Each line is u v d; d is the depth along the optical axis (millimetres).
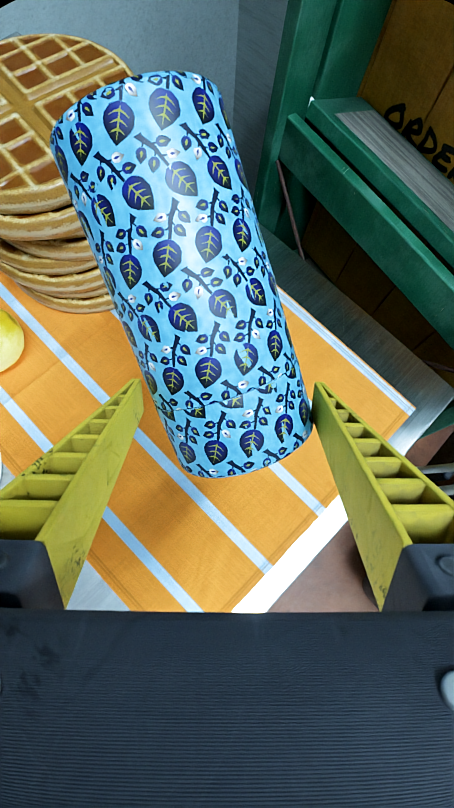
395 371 388
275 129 430
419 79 402
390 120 457
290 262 417
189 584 322
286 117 421
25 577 71
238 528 337
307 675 50
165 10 715
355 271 663
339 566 1149
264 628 56
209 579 324
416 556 76
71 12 604
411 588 75
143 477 344
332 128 418
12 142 256
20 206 253
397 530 82
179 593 320
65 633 55
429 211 388
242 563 329
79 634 55
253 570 328
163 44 768
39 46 288
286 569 330
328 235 669
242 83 968
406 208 397
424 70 392
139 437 354
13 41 288
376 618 58
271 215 580
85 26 638
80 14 616
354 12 348
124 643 54
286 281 410
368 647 54
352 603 1122
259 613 60
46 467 106
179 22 755
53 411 357
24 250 310
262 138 1052
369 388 380
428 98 406
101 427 127
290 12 326
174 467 348
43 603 77
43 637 54
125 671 50
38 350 373
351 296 709
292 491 348
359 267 649
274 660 52
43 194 249
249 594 323
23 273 333
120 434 133
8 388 360
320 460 357
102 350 376
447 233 379
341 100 442
